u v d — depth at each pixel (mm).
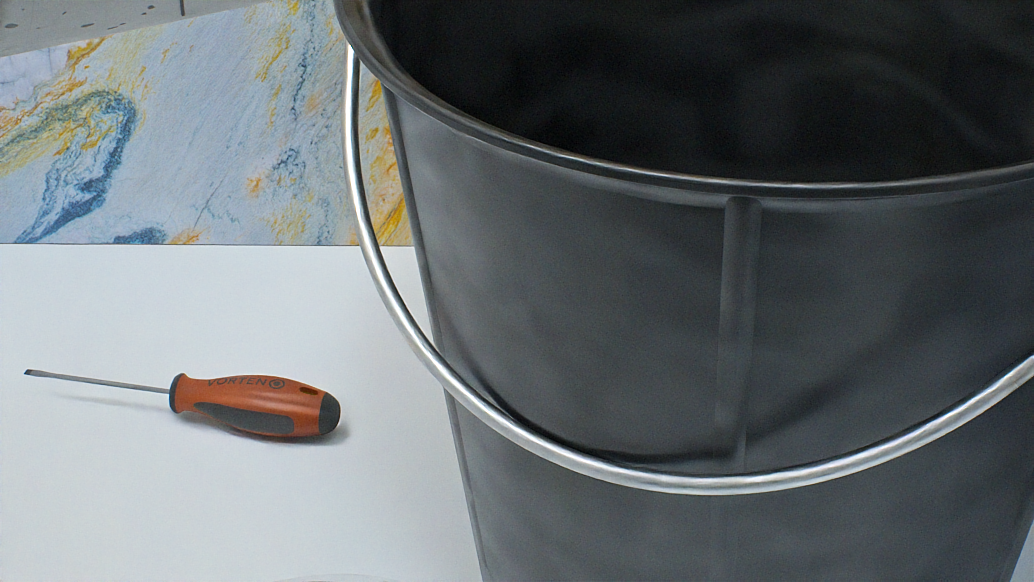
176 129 1055
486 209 676
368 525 898
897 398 676
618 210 639
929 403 682
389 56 688
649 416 689
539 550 768
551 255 666
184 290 1053
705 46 889
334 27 1026
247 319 1031
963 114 864
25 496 913
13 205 1079
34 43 262
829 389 669
